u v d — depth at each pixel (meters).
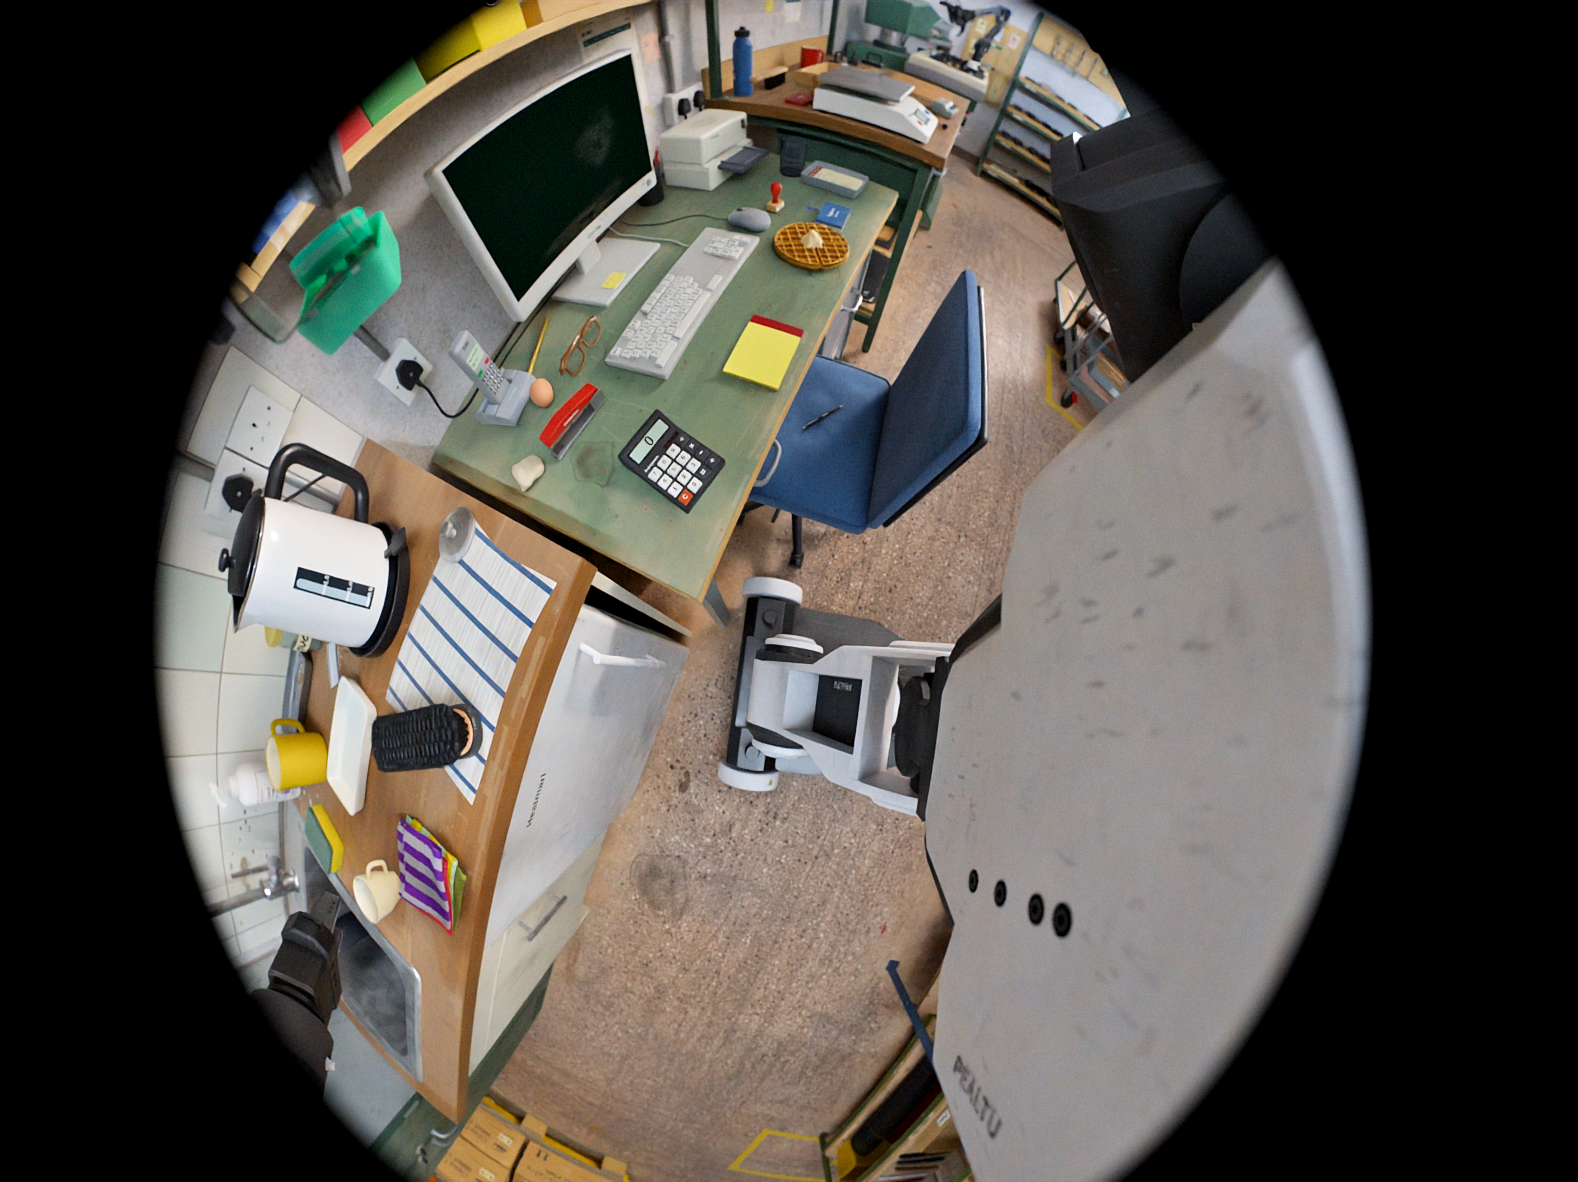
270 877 0.203
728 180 0.649
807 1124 0.973
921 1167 0.581
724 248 0.586
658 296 0.559
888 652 0.393
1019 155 1.486
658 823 1.168
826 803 1.190
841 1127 0.909
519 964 0.548
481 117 0.213
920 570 1.292
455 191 0.218
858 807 1.190
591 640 0.471
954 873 0.137
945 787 0.173
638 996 1.070
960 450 0.477
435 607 0.341
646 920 1.119
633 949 1.100
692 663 1.235
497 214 0.300
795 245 0.594
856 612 1.268
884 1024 1.069
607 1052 1.015
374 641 0.315
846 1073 1.028
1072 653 0.075
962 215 1.635
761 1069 1.030
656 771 1.190
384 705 0.325
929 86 0.667
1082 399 1.449
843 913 1.139
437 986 0.276
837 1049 1.050
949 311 0.526
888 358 1.407
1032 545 0.100
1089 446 0.068
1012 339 1.471
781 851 1.166
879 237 1.270
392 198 0.192
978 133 1.509
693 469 0.519
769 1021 1.070
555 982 1.058
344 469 0.252
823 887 1.152
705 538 0.523
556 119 0.256
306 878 0.275
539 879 0.518
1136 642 0.052
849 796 1.194
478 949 0.312
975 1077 0.056
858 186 0.641
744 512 1.223
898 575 1.287
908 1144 0.617
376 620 0.304
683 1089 0.999
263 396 0.152
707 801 1.182
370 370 0.330
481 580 0.347
